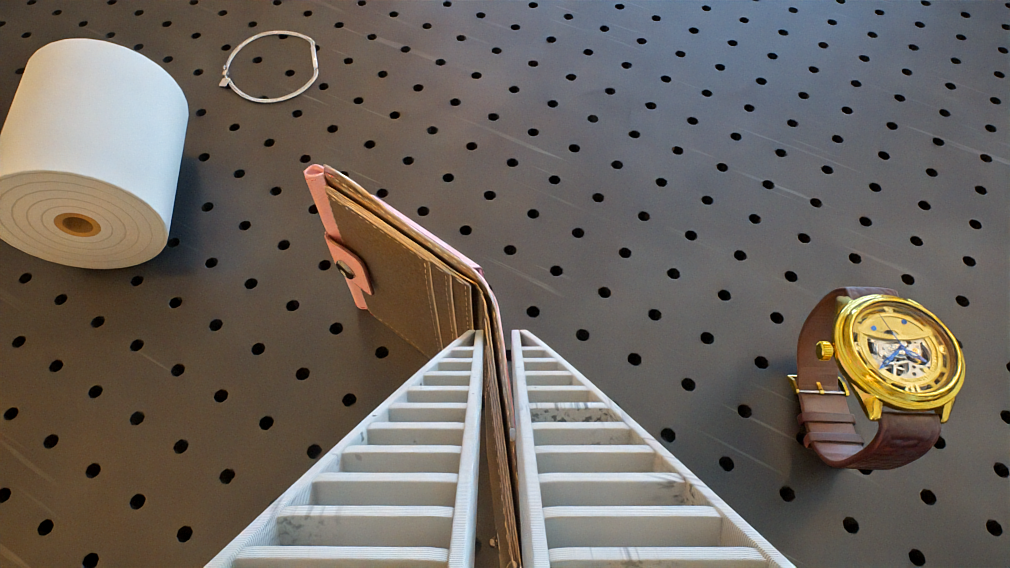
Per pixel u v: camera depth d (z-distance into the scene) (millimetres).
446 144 336
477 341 175
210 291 290
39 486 245
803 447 250
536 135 345
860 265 295
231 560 80
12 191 243
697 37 380
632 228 307
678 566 79
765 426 255
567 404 130
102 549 233
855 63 367
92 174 243
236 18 393
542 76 363
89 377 269
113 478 246
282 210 314
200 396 264
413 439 119
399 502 100
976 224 309
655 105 351
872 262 295
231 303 287
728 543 88
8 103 356
